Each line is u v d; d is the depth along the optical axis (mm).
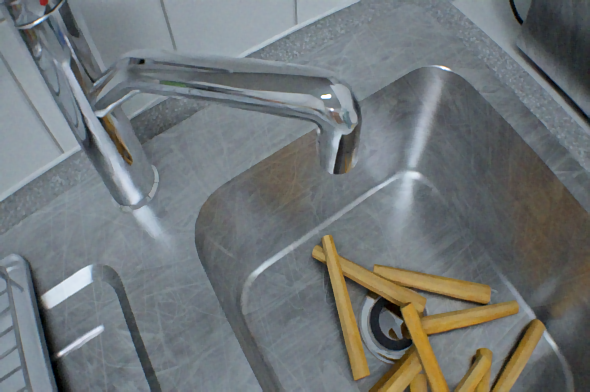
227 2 396
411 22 474
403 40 458
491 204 465
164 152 387
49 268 330
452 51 449
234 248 439
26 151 359
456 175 504
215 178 371
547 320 443
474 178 476
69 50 227
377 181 549
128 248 339
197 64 198
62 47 222
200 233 362
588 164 376
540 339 447
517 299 472
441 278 472
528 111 405
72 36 225
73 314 318
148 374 293
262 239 468
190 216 353
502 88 421
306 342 457
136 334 306
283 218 466
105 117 276
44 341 294
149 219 352
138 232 346
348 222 529
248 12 419
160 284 323
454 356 444
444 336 455
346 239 518
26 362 286
